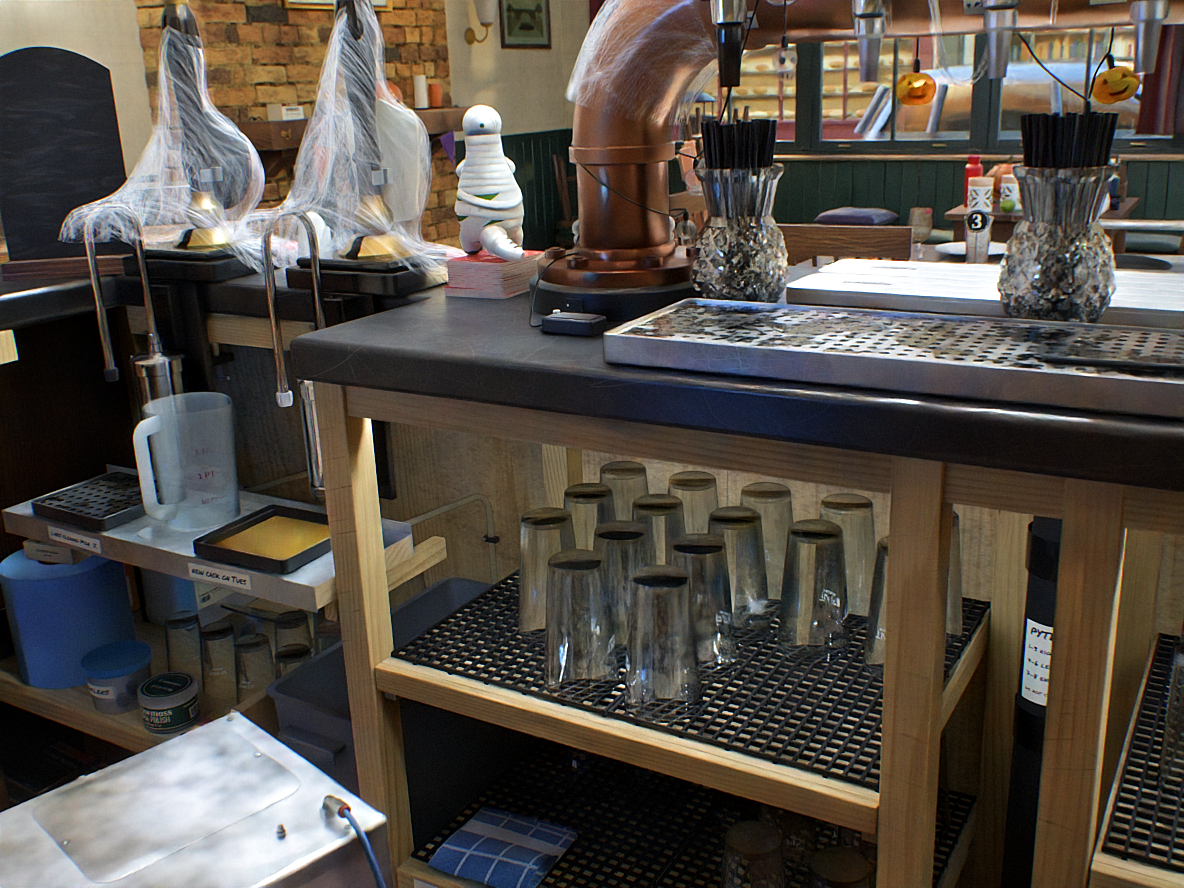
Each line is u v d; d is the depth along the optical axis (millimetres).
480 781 1776
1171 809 1070
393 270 1511
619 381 1077
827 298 1324
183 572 1495
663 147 1311
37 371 2071
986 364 942
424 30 5492
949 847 1486
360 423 1340
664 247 1346
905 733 1061
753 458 1069
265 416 2125
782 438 1010
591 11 6793
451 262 1485
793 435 1002
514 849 1480
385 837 888
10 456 2046
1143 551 1357
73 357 2130
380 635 1417
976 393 933
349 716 1513
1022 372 911
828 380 994
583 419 1154
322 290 1506
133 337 2187
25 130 1734
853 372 981
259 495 1651
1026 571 1435
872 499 1560
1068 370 914
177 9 1650
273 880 822
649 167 1313
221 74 4500
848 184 6510
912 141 6366
